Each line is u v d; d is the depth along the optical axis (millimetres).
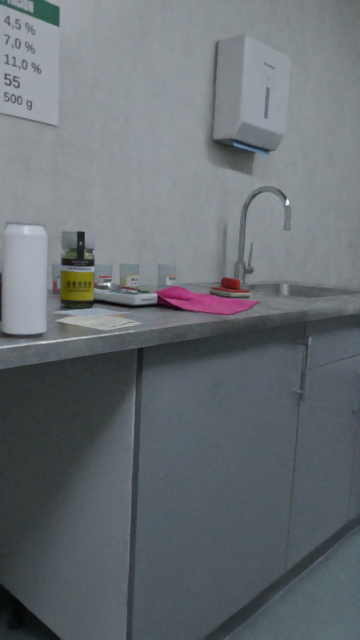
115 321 943
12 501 1317
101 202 1573
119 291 1203
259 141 1940
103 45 1505
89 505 1102
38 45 1354
